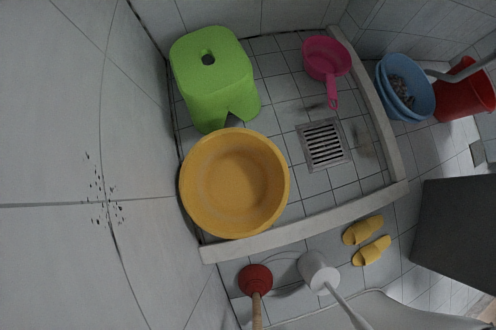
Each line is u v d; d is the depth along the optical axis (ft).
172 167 1.452
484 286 0.661
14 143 0.242
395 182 1.548
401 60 1.692
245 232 1.253
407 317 0.963
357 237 1.711
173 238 1.101
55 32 0.356
